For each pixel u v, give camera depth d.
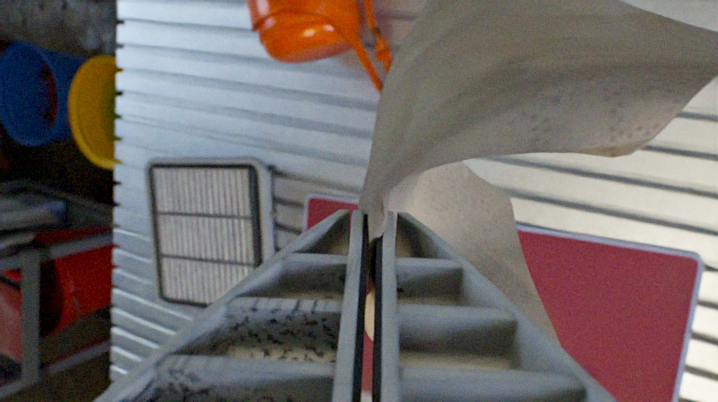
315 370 0.067
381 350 0.072
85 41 1.818
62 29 1.856
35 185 1.781
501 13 0.159
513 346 0.079
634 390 0.535
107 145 1.569
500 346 0.080
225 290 0.695
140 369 0.066
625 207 0.517
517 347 0.078
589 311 0.542
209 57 0.723
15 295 1.294
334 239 0.104
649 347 0.523
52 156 1.976
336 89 0.634
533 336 0.074
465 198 0.144
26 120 1.701
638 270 0.517
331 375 0.067
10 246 1.267
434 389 0.067
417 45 0.161
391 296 0.081
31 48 1.590
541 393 0.066
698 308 0.503
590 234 0.535
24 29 1.942
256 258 0.658
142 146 0.794
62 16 1.848
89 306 1.521
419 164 0.093
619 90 0.089
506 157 0.571
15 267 1.235
